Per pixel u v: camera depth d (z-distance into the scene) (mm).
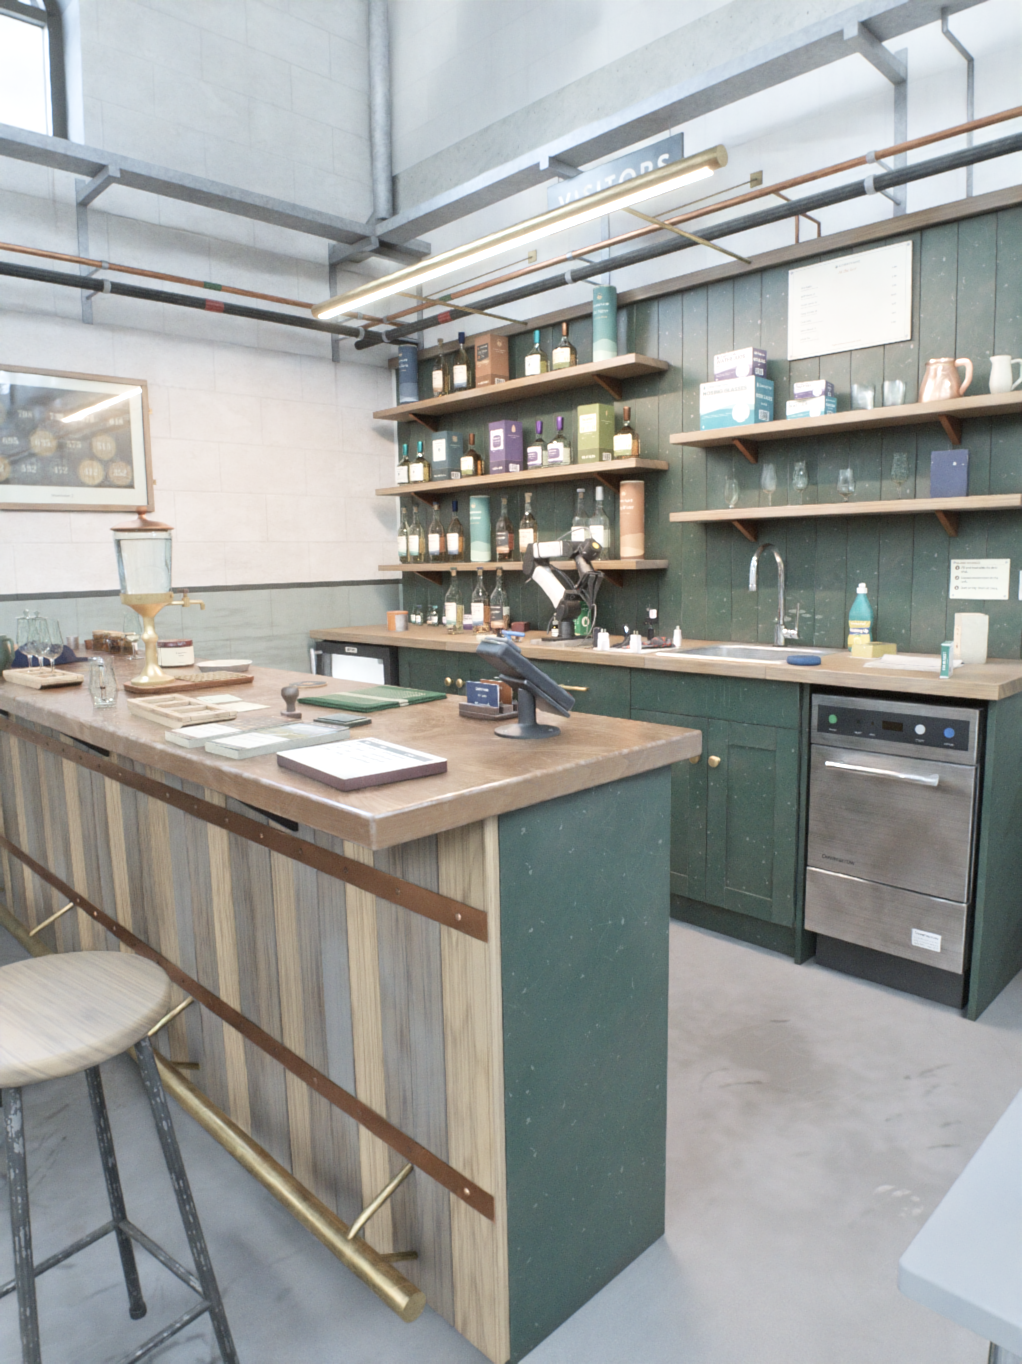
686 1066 2148
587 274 3347
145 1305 1433
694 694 2815
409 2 4211
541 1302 1363
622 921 1423
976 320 2586
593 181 3215
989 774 2219
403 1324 1412
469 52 3962
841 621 2998
